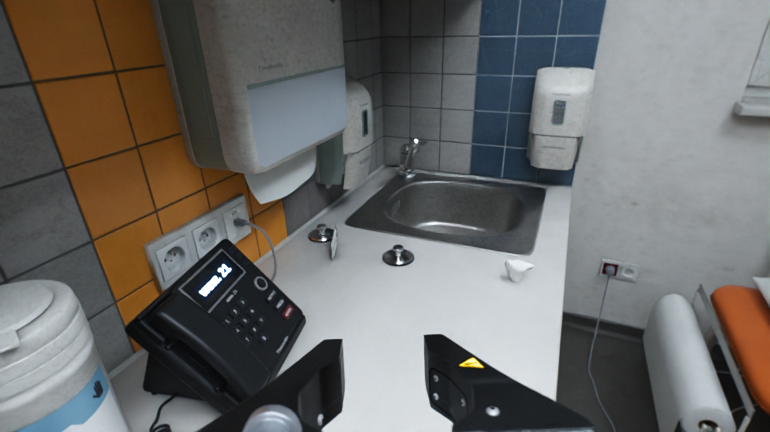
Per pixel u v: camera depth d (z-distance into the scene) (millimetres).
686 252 1655
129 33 553
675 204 1600
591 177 1679
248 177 710
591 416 1535
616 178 1644
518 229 976
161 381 555
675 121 1489
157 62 596
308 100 728
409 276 815
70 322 364
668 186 1584
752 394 1008
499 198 1216
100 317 576
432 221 1323
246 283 628
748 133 1421
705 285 1678
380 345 646
